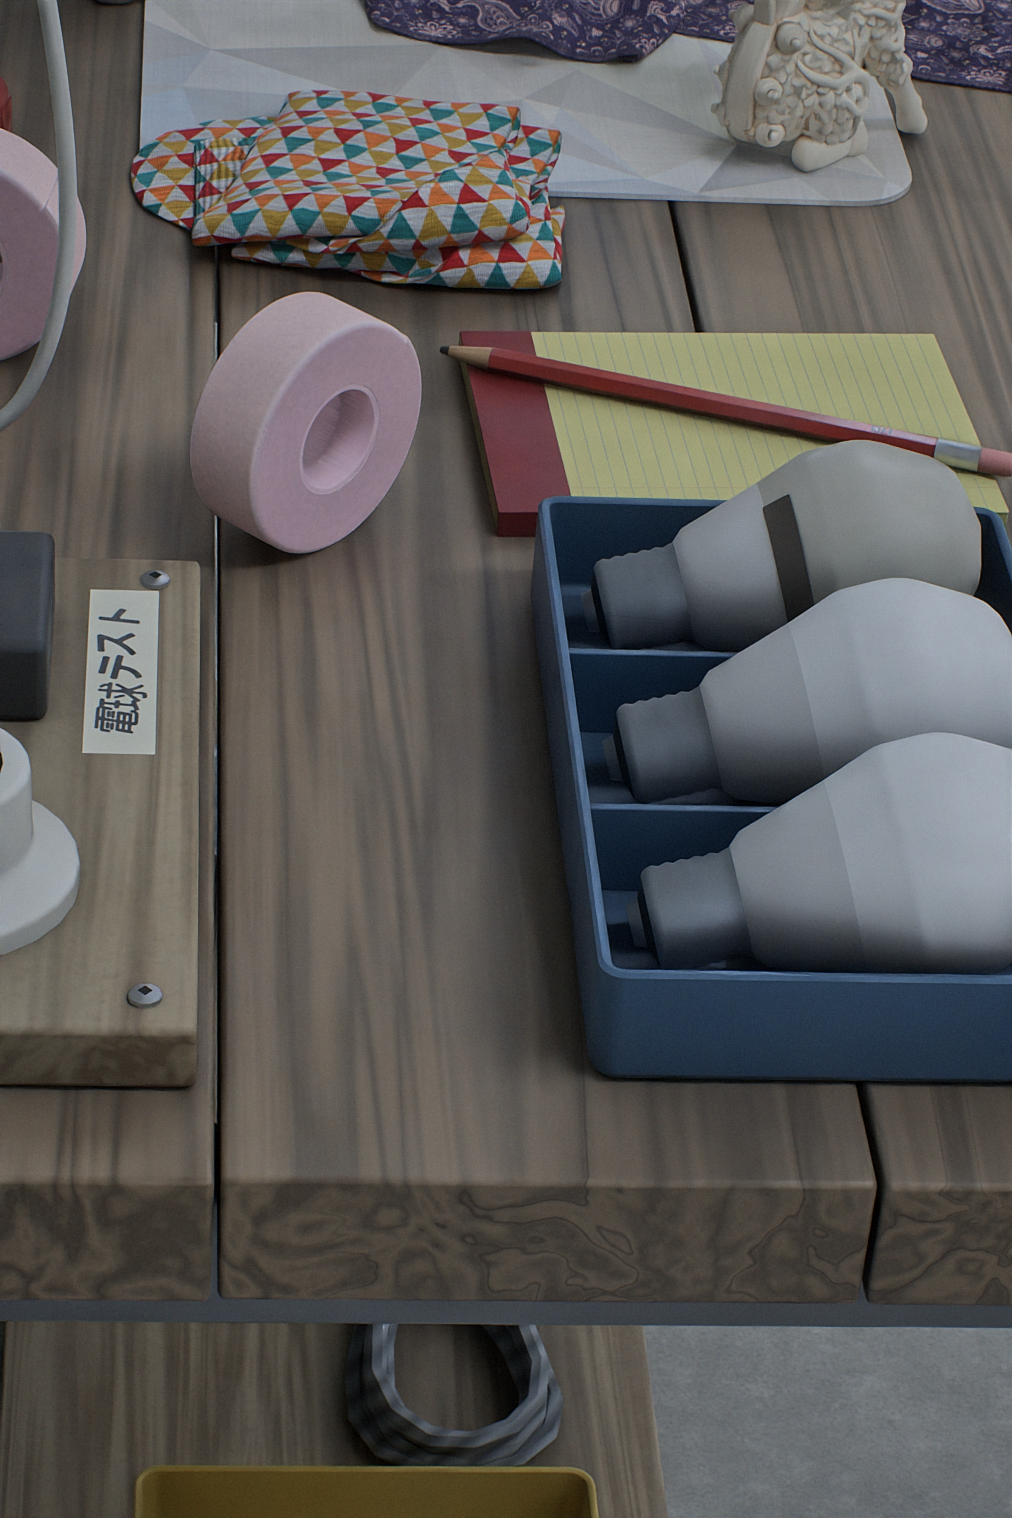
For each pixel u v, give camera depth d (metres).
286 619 1.021
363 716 0.986
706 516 0.995
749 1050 0.867
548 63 1.319
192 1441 1.637
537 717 0.991
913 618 0.921
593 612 0.997
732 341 1.149
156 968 0.865
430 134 1.228
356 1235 0.847
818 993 0.858
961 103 1.319
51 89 1.005
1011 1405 1.956
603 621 0.993
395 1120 0.855
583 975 0.886
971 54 1.350
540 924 0.918
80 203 1.213
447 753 0.975
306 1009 0.885
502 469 1.077
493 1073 0.871
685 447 1.095
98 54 1.305
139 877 0.892
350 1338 1.696
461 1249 0.852
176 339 1.144
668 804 0.957
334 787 0.959
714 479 1.081
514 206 1.167
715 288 1.194
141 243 1.193
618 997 0.856
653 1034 0.862
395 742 0.977
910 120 1.286
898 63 1.263
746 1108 0.866
